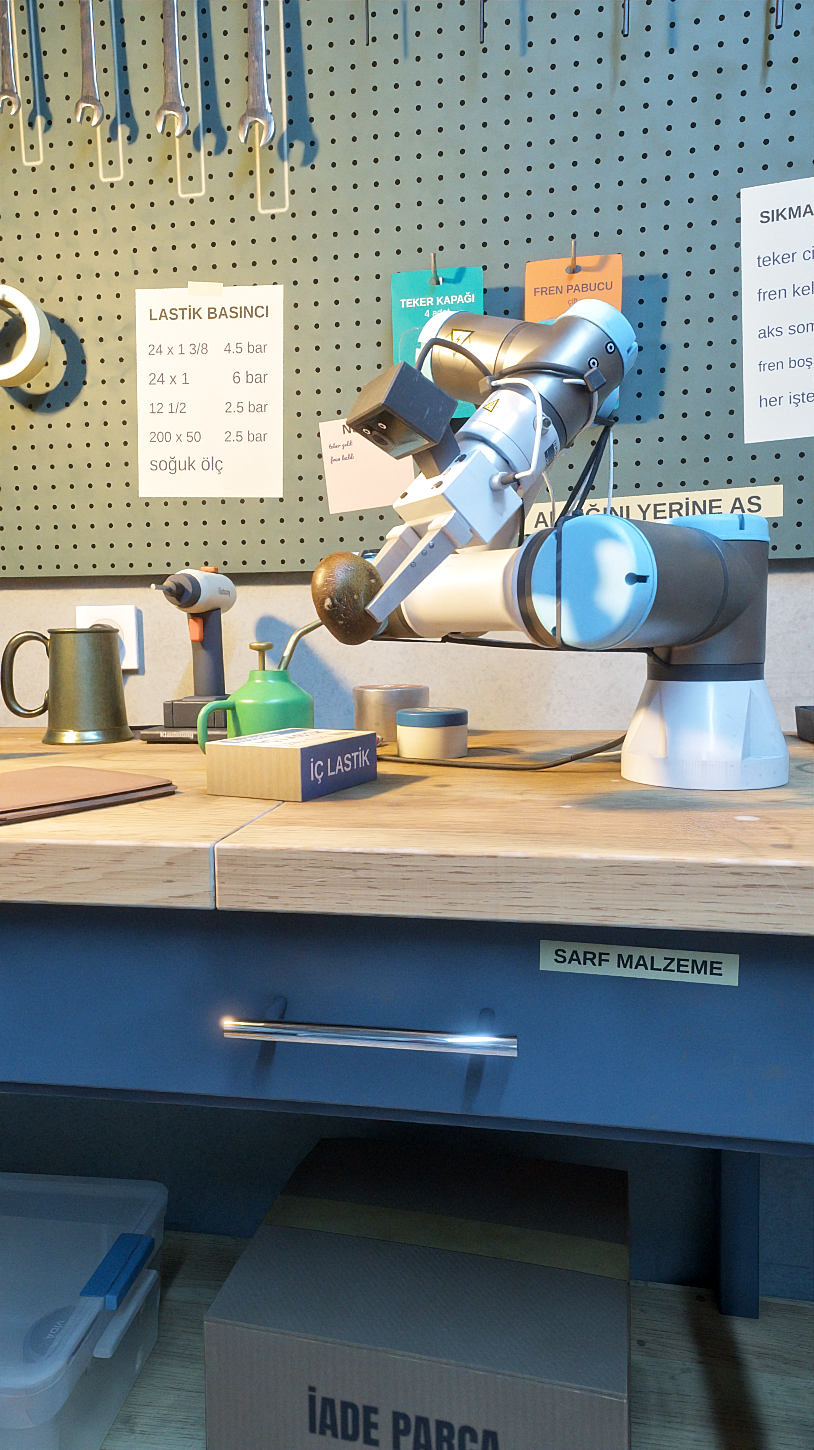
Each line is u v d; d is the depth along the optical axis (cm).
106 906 57.8
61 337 116.7
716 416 104.4
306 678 118.1
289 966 56.1
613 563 59.0
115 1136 129.2
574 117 104.0
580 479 82.4
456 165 106.6
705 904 48.1
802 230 101.1
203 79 110.6
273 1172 125.6
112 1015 58.5
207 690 107.2
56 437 118.1
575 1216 92.2
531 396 61.5
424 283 104.6
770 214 101.5
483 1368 74.1
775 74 100.3
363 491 112.0
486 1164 101.2
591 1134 55.5
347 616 58.3
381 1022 55.4
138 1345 105.7
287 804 64.5
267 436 113.3
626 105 103.0
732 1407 96.8
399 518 111.6
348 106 108.0
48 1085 61.5
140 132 112.4
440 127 106.5
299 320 111.4
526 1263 85.5
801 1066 51.5
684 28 101.3
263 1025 52.2
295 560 114.3
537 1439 73.4
